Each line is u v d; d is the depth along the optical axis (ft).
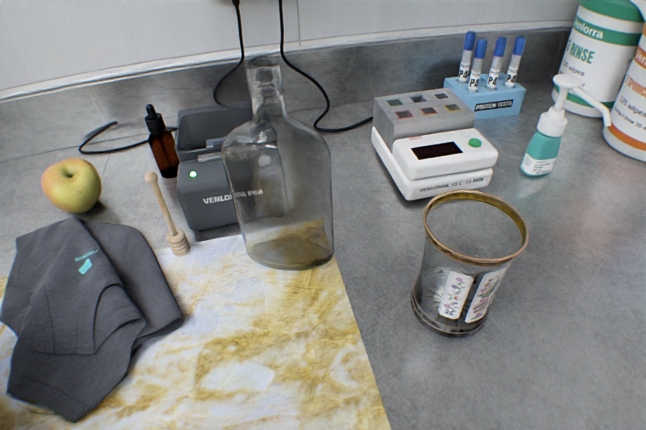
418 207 1.578
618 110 1.771
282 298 1.274
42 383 1.041
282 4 1.854
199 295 1.295
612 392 0.991
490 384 1.041
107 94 1.898
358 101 2.246
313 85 2.121
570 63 2.001
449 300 1.045
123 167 1.867
